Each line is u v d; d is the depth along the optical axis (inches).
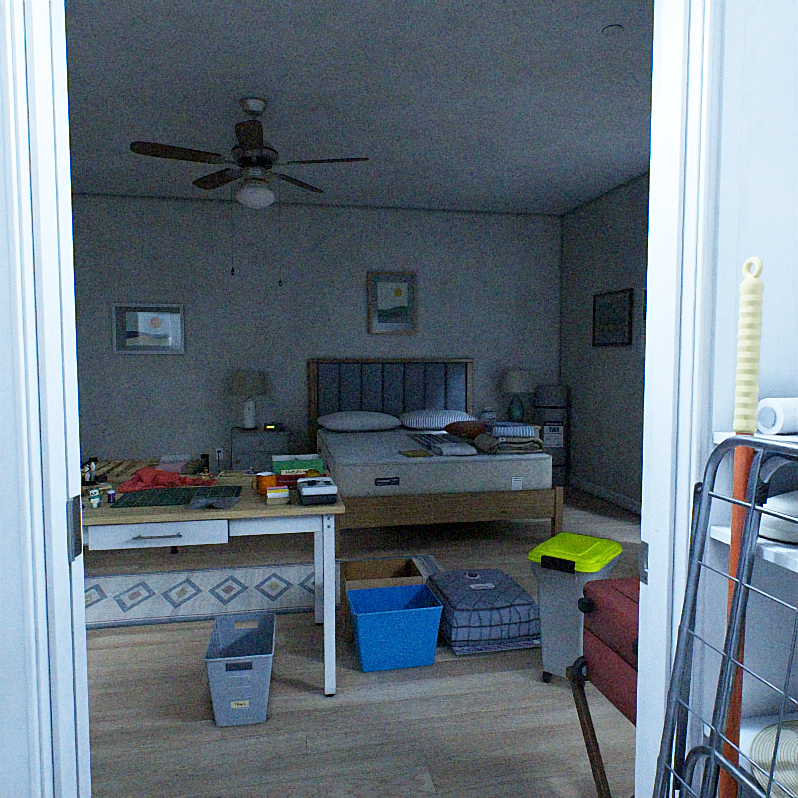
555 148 170.21
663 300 37.62
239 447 215.71
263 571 146.18
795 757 32.86
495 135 160.22
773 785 31.08
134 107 142.15
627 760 77.71
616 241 210.46
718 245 35.04
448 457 163.36
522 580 140.55
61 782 31.89
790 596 37.40
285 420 234.89
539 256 249.40
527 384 237.84
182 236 223.94
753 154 35.07
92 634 113.28
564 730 83.96
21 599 29.78
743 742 34.96
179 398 227.29
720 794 33.14
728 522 36.27
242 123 115.04
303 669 100.47
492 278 246.36
